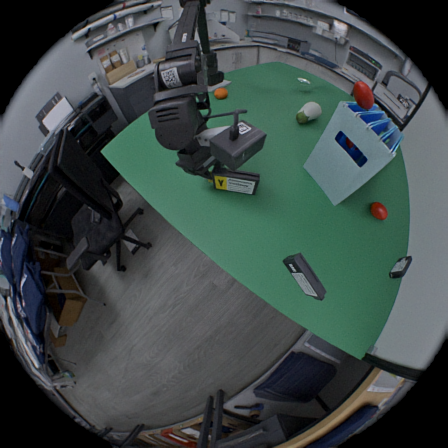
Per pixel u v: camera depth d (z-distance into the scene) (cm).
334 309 28.7
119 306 101.2
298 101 53.7
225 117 48.1
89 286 105.2
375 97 65.6
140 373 80.4
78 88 52.1
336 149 26.7
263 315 99.7
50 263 96.2
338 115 20.6
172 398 71.9
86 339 85.8
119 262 104.2
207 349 92.0
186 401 71.4
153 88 88.4
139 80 74.2
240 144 17.4
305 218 36.0
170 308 102.4
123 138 47.9
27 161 44.7
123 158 44.2
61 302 80.9
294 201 37.4
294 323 96.2
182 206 37.7
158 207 37.8
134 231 121.1
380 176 40.8
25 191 37.5
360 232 34.3
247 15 69.0
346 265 31.9
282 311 29.7
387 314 25.1
